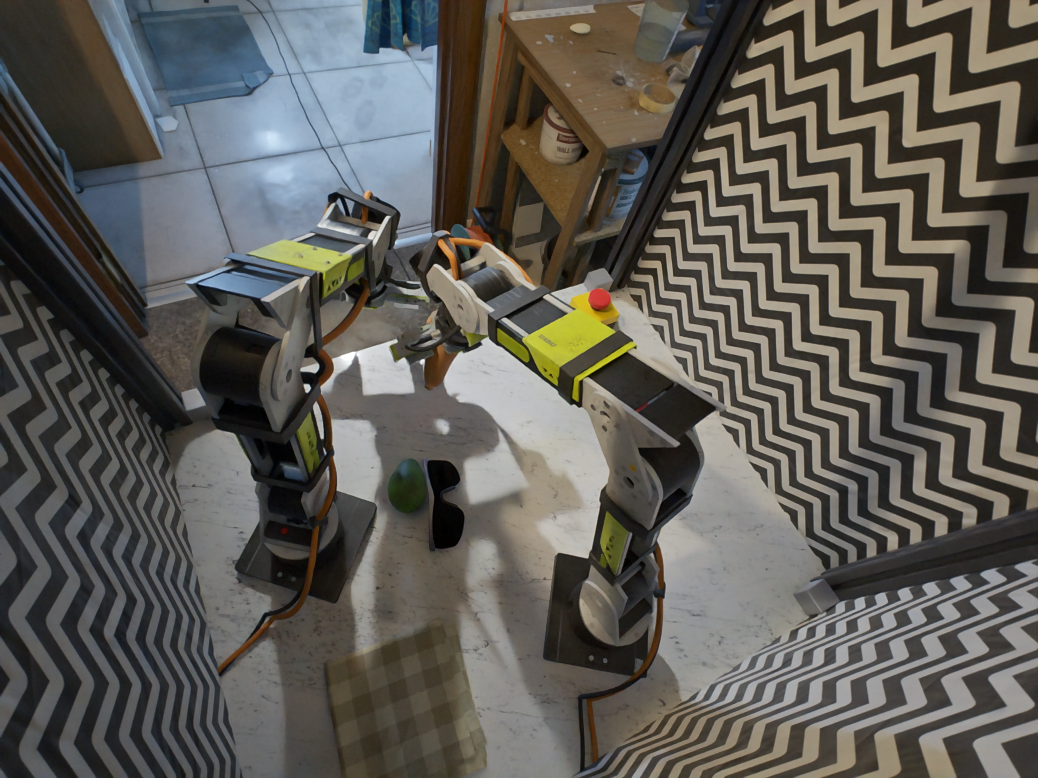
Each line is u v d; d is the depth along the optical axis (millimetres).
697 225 857
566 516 828
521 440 881
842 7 573
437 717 668
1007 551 565
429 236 2026
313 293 443
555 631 728
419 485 764
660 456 434
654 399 463
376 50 1490
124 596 486
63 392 511
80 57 1659
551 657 711
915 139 553
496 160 1685
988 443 583
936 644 473
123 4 2371
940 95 522
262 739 633
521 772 656
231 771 586
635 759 599
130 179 1947
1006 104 481
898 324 627
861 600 740
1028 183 485
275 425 453
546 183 1525
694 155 817
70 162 1889
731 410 924
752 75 690
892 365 649
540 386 938
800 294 731
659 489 429
